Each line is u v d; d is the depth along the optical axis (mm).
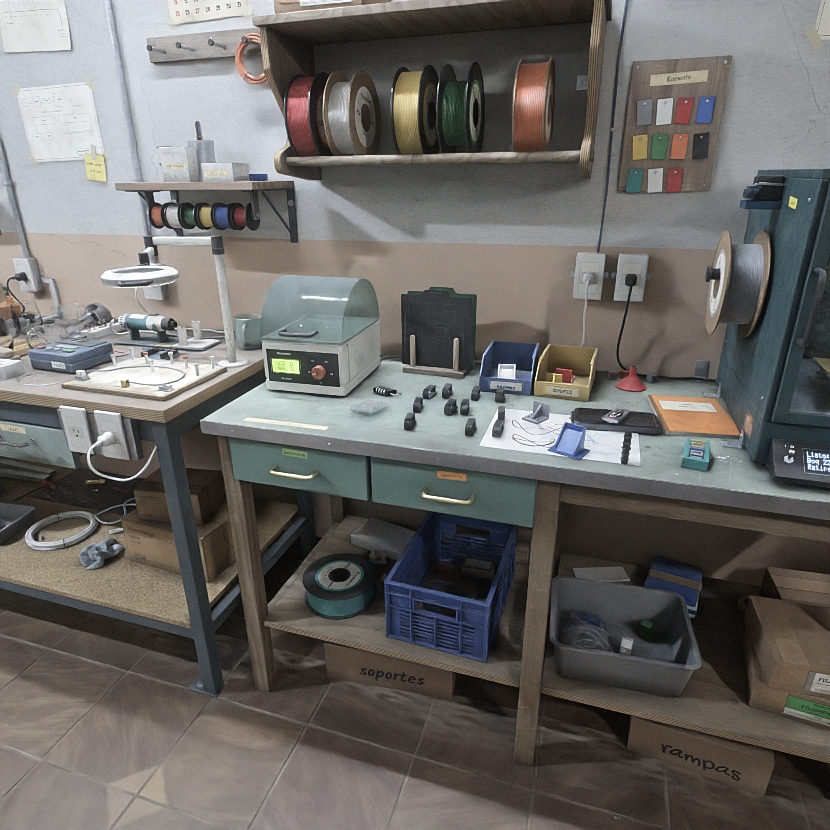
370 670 1601
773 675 1208
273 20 1285
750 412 1090
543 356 1423
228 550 1730
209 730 1501
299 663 1704
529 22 1302
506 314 1611
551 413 1293
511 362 1569
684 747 1368
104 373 1457
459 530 1851
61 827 1281
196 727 1510
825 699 1194
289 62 1410
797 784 1356
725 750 1324
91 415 1325
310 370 1385
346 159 1396
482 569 1644
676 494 1009
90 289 2032
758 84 1258
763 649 1263
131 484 2210
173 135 1723
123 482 2225
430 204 1566
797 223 943
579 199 1449
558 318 1572
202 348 1678
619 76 1330
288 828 1274
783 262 994
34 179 1934
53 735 1492
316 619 1530
